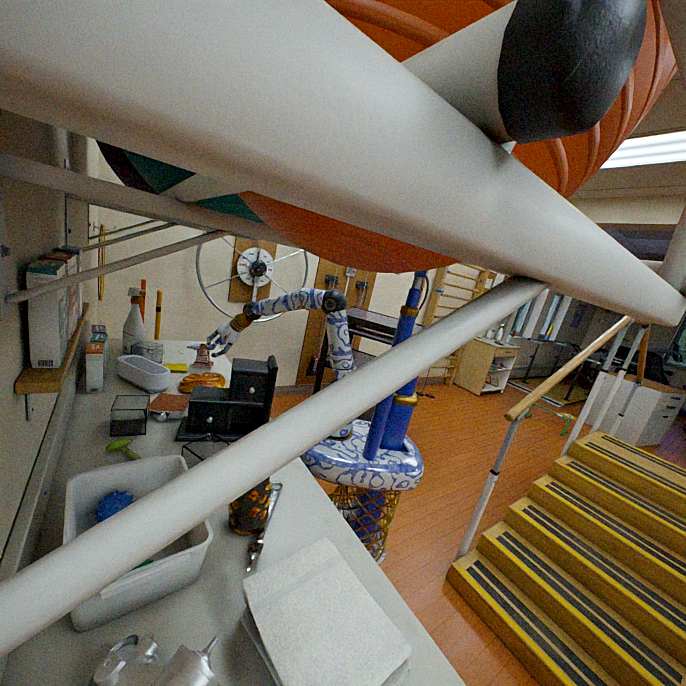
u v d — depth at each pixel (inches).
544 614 54.40
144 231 35.55
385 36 5.80
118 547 2.41
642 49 6.51
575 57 2.05
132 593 16.57
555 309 256.29
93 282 66.84
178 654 13.35
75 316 25.70
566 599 53.61
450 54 2.72
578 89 2.17
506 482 98.81
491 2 5.42
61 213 29.40
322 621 16.45
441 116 2.35
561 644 50.06
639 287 6.62
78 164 39.69
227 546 22.11
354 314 92.33
